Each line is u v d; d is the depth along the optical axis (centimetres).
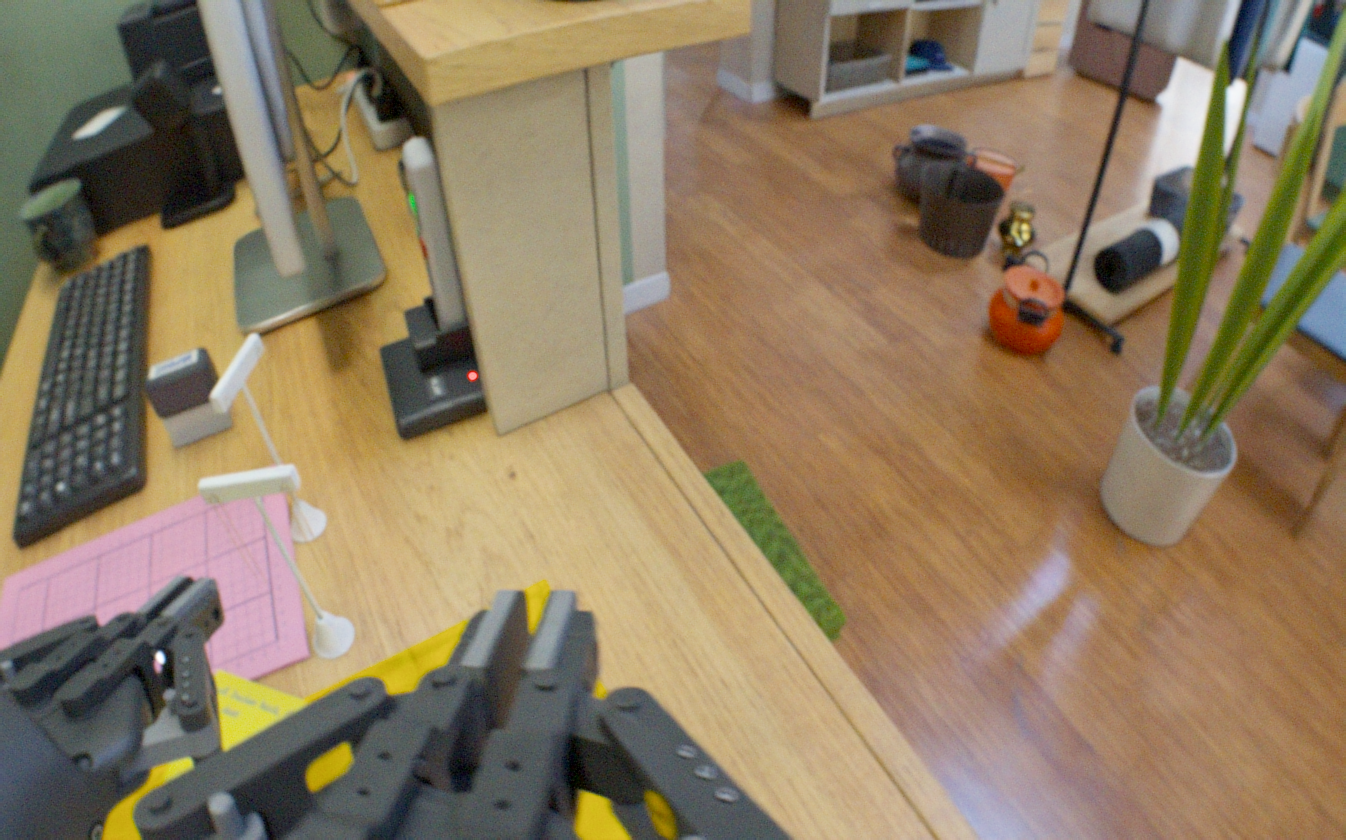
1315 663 116.9
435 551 48.6
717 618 45.0
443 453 55.1
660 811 11.9
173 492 51.9
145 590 44.9
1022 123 305.7
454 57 37.2
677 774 12.1
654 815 12.2
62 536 48.3
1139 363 184.4
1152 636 125.5
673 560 48.2
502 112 42.1
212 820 11.0
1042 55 349.3
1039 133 298.4
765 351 187.1
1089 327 195.8
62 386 58.2
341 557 48.0
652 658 43.1
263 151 45.4
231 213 85.8
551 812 11.6
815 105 293.8
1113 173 273.1
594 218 50.1
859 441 164.4
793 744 39.1
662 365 183.5
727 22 45.1
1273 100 294.5
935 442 163.9
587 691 16.7
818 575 139.3
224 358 64.0
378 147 95.7
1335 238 99.4
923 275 212.7
